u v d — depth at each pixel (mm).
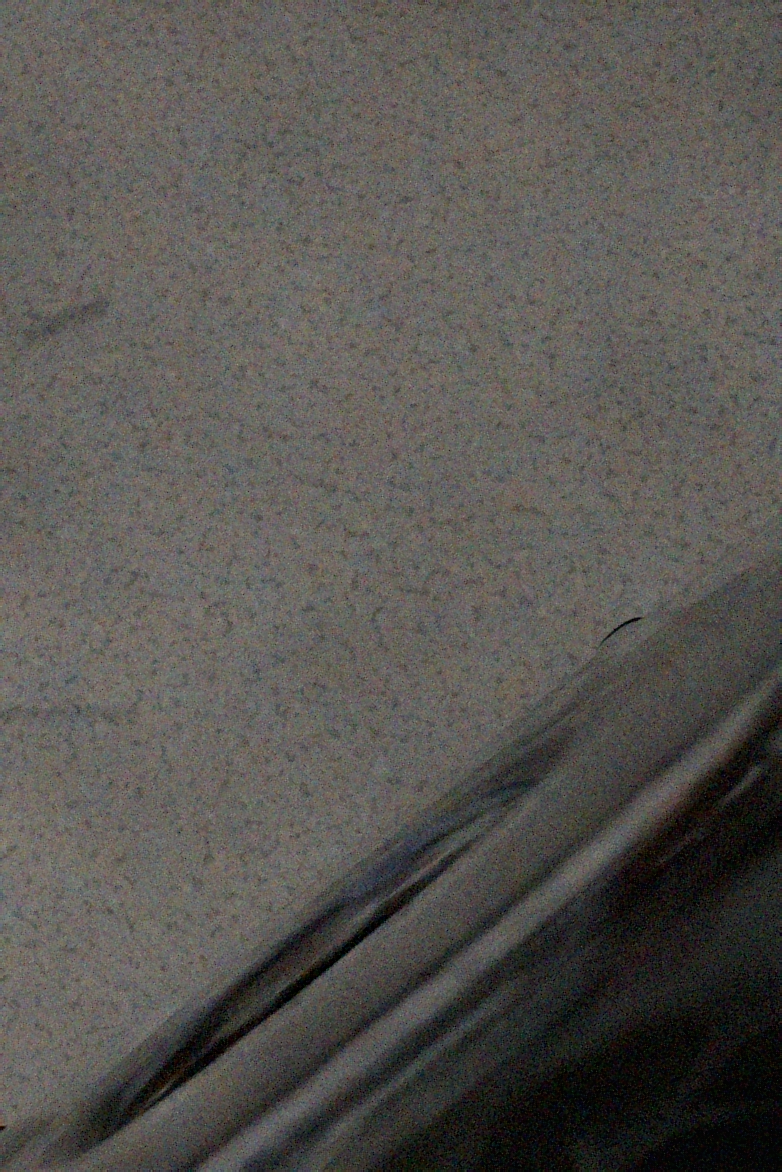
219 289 212
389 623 200
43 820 204
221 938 197
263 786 200
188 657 204
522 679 196
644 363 200
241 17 218
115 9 222
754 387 197
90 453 211
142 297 214
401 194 210
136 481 210
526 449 201
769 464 195
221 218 214
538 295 204
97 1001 199
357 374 206
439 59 212
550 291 204
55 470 212
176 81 219
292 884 197
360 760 198
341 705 200
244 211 213
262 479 206
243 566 205
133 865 201
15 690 208
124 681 205
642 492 197
